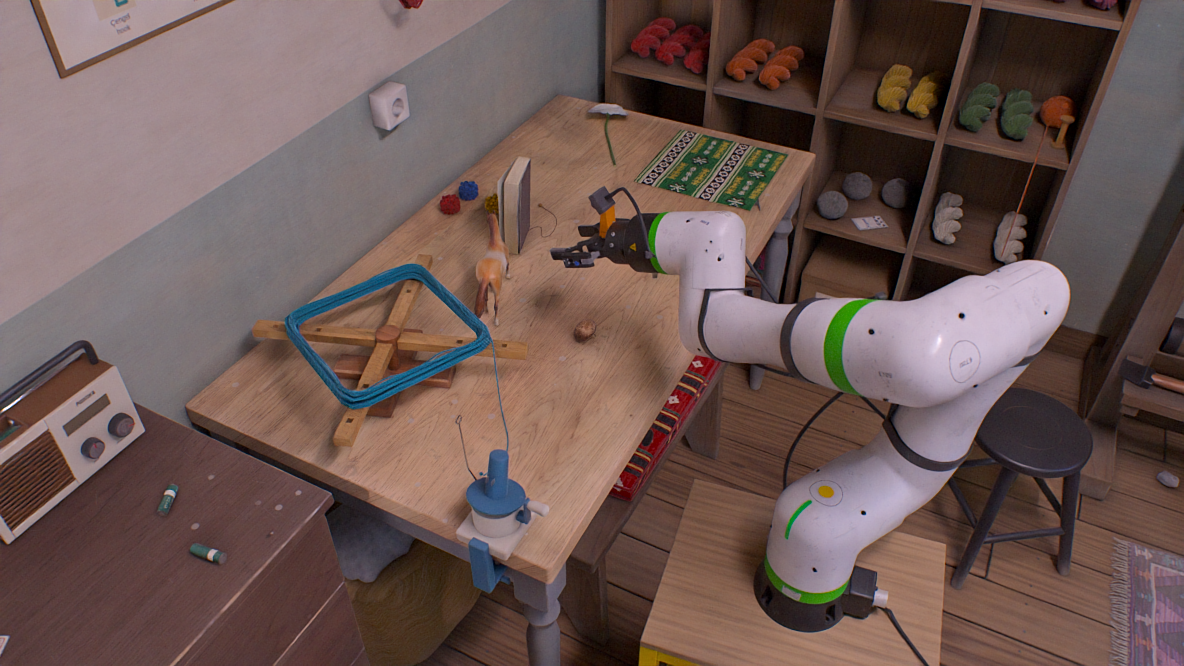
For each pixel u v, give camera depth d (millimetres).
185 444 1379
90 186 1315
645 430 1599
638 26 2768
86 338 1385
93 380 1287
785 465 1370
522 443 1541
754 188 2169
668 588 1503
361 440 1547
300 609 1342
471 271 1920
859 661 1401
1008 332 1050
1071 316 2822
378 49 1807
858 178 2725
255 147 1584
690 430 2546
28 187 1229
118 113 1320
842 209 2643
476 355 1596
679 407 2071
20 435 1203
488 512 1322
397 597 1884
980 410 1248
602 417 1589
